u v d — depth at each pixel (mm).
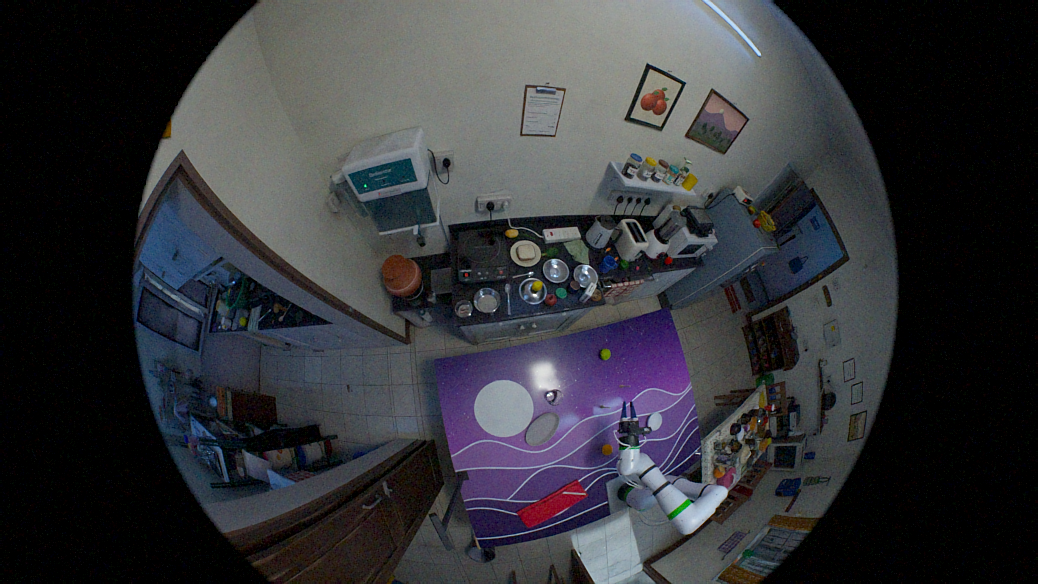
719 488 387
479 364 1184
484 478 907
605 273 1339
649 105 674
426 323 1927
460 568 883
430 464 1277
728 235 1216
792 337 1251
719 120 648
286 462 661
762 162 844
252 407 933
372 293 1297
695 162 991
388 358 1794
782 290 2148
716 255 1380
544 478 925
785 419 1120
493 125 773
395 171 669
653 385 1178
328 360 1686
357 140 648
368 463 828
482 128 778
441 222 1256
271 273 491
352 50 300
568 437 1038
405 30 315
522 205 1283
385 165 631
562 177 1112
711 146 834
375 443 1434
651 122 763
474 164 950
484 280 1191
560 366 1211
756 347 1955
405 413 1605
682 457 946
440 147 821
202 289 625
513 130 811
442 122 710
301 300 725
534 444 1000
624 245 1315
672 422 1067
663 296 2159
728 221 1187
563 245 1400
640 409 1112
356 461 818
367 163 598
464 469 921
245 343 1266
